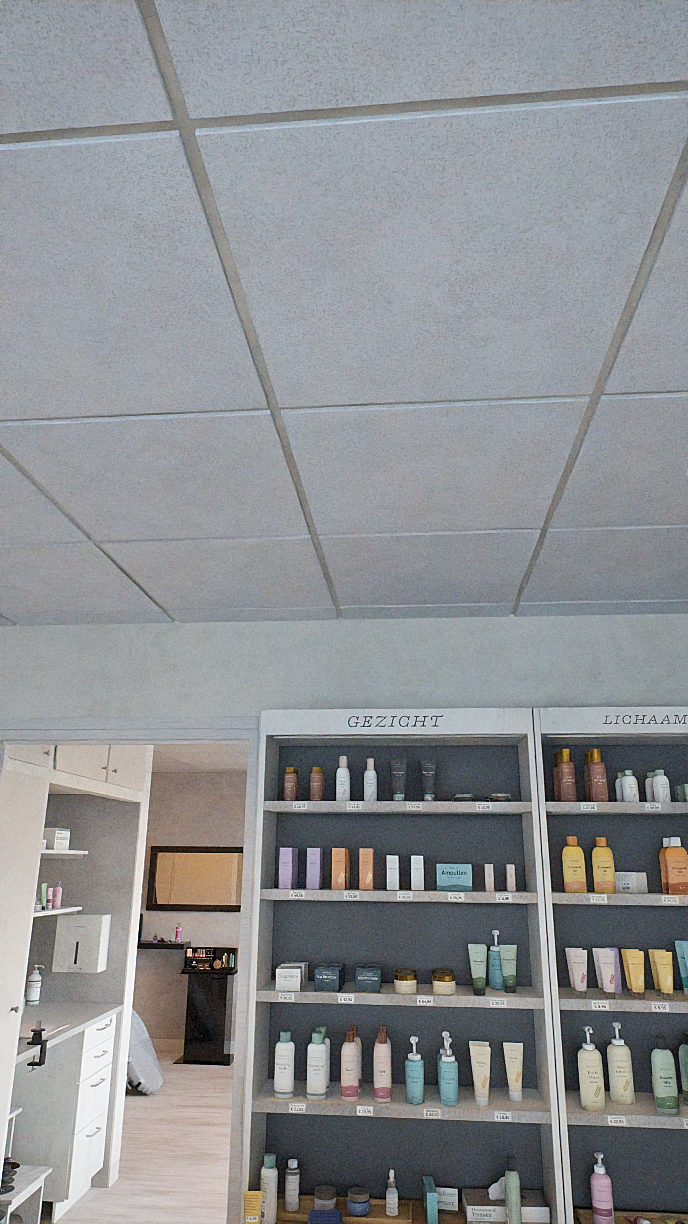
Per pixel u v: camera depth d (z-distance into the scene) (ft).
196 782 25.831
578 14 2.665
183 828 25.413
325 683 9.187
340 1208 7.200
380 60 2.825
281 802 7.902
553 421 5.133
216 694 9.270
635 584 8.118
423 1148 7.558
